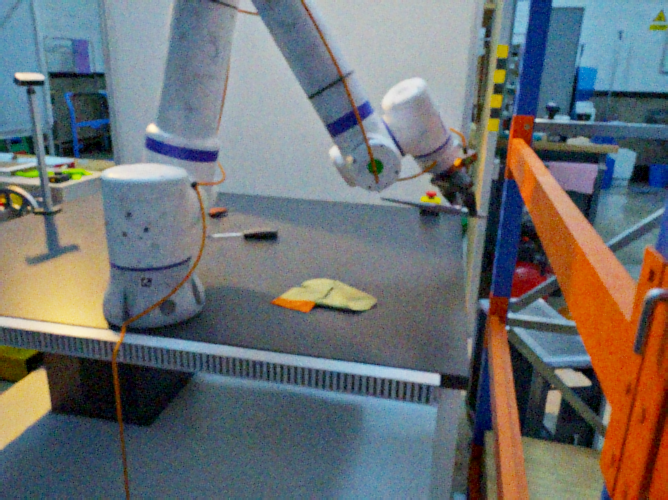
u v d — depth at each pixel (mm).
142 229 985
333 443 1521
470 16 1780
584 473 1342
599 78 6561
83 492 1325
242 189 2125
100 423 1576
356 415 1647
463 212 1299
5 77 4343
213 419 1608
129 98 2110
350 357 943
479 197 2531
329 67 952
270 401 1702
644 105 6516
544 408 1596
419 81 1107
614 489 318
